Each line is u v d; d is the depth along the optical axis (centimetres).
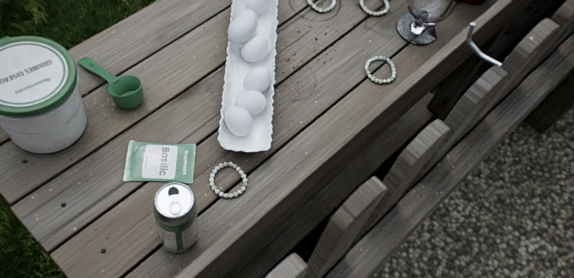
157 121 96.3
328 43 109.9
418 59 110.4
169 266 83.9
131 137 94.1
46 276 160.2
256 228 78.9
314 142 97.9
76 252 83.5
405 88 91.1
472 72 155.7
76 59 100.7
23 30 197.7
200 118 97.6
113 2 213.3
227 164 92.9
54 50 83.1
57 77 80.8
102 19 208.6
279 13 112.2
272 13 109.4
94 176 89.8
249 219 76.4
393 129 171.1
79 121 88.7
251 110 95.2
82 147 92.1
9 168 88.9
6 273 159.6
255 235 81.6
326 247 60.2
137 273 82.9
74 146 91.7
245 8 110.7
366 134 91.2
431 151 64.8
